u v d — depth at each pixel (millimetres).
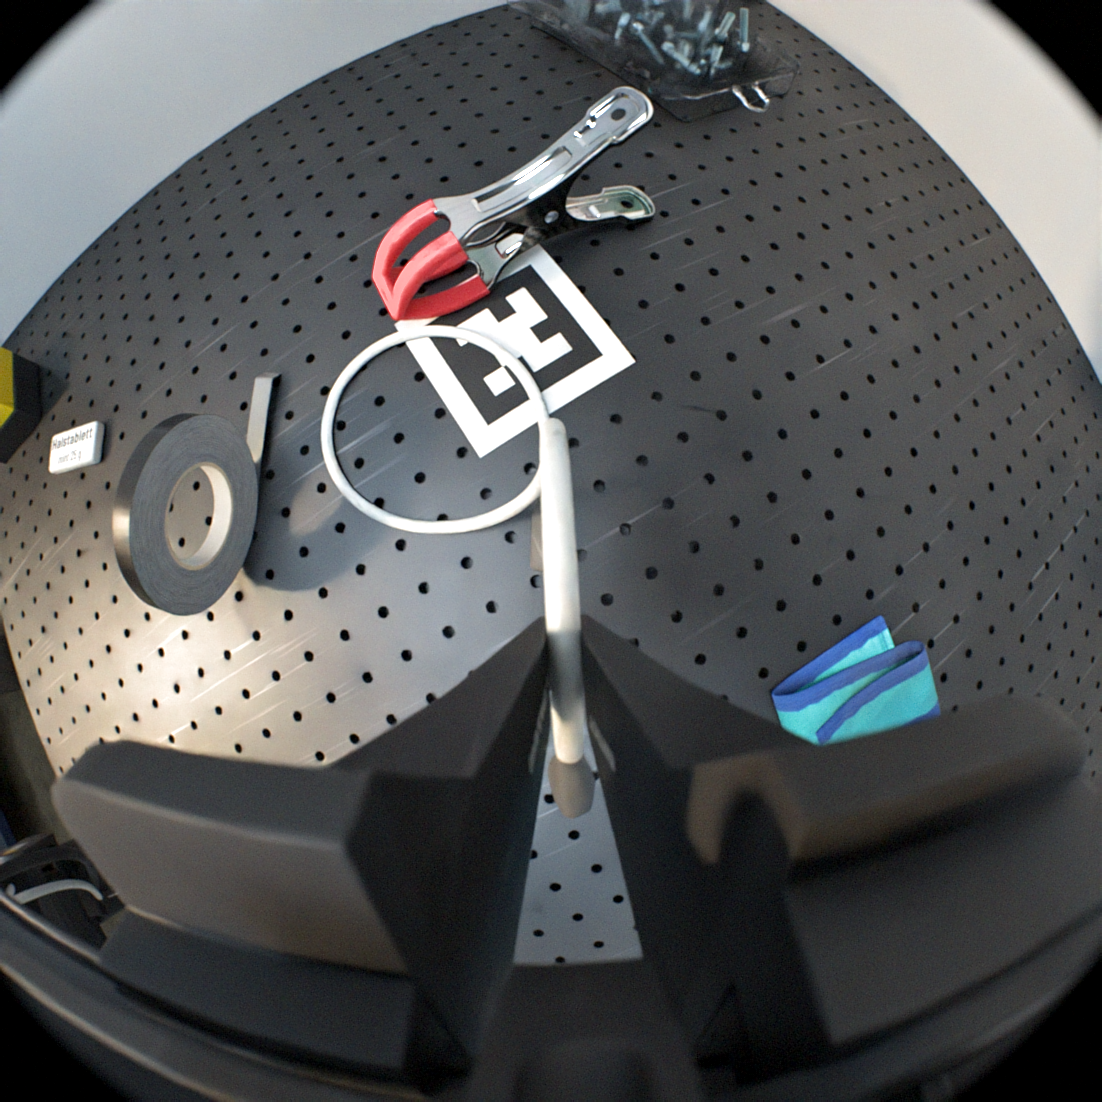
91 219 280
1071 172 170
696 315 265
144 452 174
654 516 256
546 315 268
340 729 254
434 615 257
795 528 252
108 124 215
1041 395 250
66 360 289
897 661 240
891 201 268
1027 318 255
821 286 264
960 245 263
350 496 258
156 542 186
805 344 261
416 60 298
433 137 286
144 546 179
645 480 258
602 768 80
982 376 254
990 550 244
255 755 255
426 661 255
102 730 260
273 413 272
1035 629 237
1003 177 234
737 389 260
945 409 253
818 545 251
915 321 259
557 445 106
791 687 244
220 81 250
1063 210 199
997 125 204
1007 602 240
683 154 276
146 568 181
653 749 51
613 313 267
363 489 265
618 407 262
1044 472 245
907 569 247
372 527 263
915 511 249
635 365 264
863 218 267
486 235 275
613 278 269
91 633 267
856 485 252
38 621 271
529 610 255
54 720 263
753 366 261
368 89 299
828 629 247
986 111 204
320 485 269
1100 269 195
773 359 261
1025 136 187
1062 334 253
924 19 183
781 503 254
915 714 228
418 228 222
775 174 276
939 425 253
